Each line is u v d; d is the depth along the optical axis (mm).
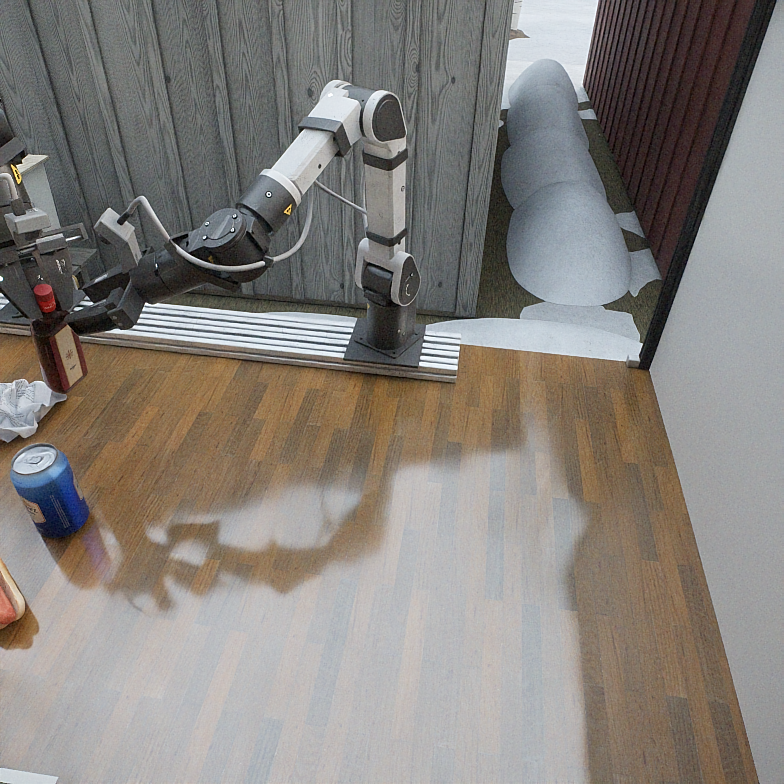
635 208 3823
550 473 924
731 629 704
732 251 819
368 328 1079
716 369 830
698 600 764
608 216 3266
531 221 3316
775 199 714
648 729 644
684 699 669
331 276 2800
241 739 628
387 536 829
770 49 764
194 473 906
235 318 1167
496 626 732
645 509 874
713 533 782
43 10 2250
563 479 915
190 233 734
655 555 815
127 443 950
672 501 887
